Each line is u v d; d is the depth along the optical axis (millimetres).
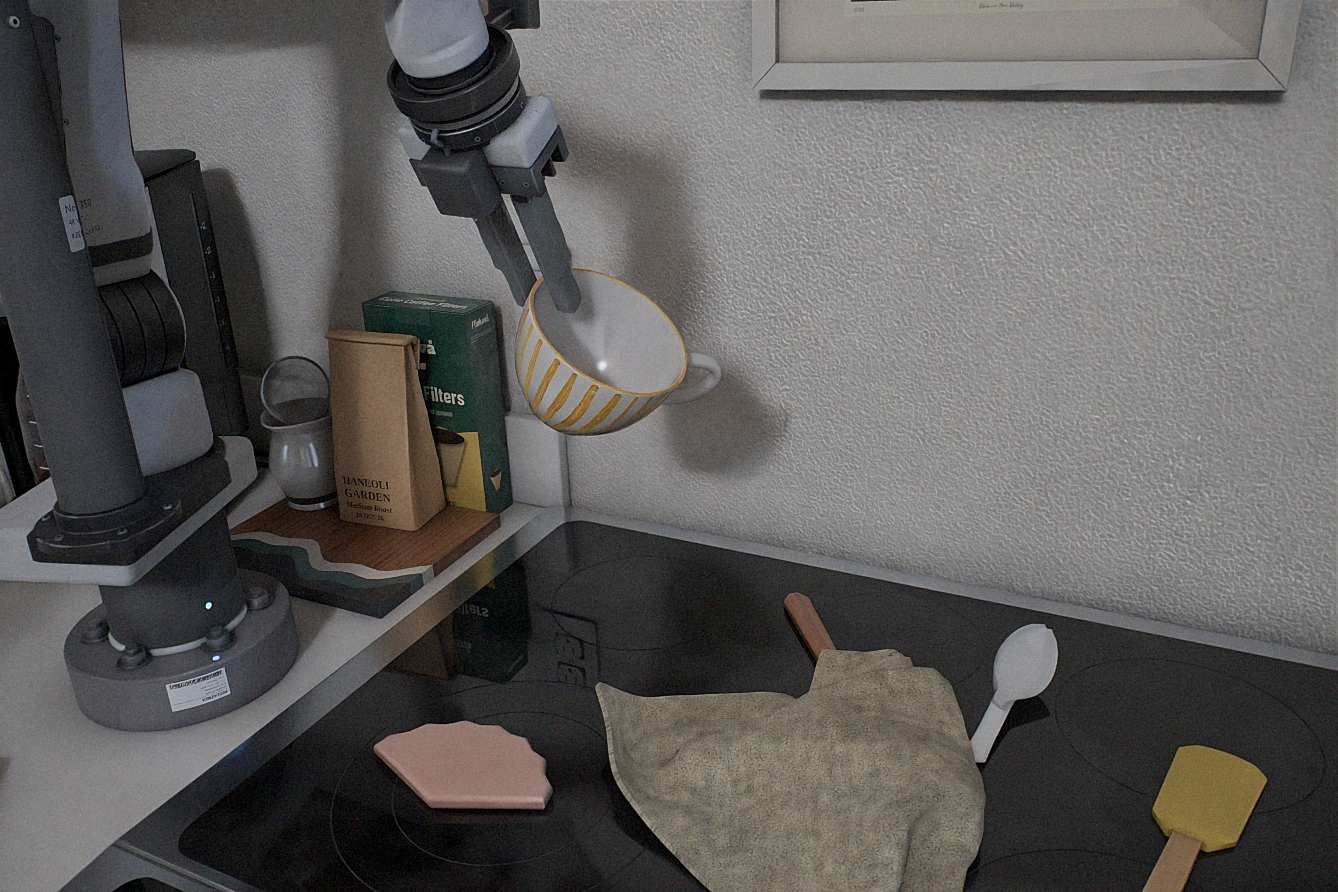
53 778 766
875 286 911
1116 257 818
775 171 914
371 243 1141
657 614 917
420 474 1076
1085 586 923
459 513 1106
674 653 862
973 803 652
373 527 1083
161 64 1184
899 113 851
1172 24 732
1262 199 761
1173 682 802
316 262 1186
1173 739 743
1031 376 879
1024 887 627
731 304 977
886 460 964
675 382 671
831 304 934
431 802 701
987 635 869
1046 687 802
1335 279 759
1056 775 714
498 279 1084
